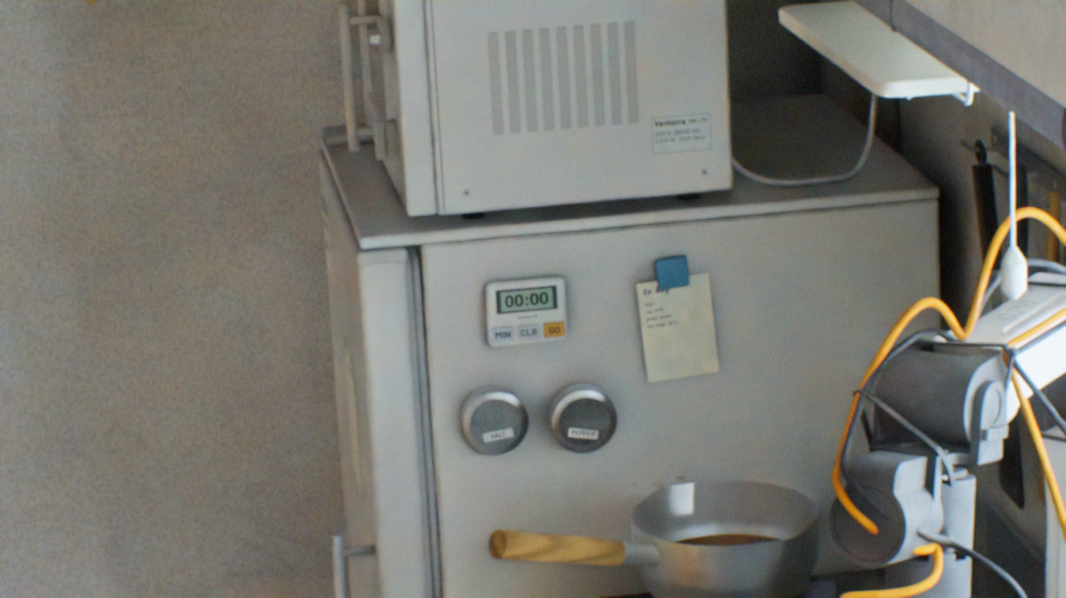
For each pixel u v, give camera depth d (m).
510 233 3.131
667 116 3.131
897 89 2.062
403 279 3.131
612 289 3.162
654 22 3.104
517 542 2.830
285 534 3.861
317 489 3.851
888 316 3.211
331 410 3.827
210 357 3.788
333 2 3.694
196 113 3.706
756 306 3.188
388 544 3.202
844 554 2.047
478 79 3.094
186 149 3.716
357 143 3.228
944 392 2.073
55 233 3.721
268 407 3.814
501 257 3.137
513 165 3.122
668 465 3.221
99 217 3.723
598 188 3.141
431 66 3.085
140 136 3.704
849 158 3.322
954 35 1.875
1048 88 1.699
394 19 3.071
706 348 3.185
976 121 3.123
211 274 3.760
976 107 3.118
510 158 3.120
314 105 3.723
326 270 3.779
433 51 3.080
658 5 3.100
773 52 3.785
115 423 3.793
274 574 3.872
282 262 3.769
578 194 3.140
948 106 3.234
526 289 3.131
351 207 3.236
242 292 3.772
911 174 3.240
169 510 3.832
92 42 3.666
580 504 3.219
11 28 3.649
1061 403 2.300
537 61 3.098
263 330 3.788
